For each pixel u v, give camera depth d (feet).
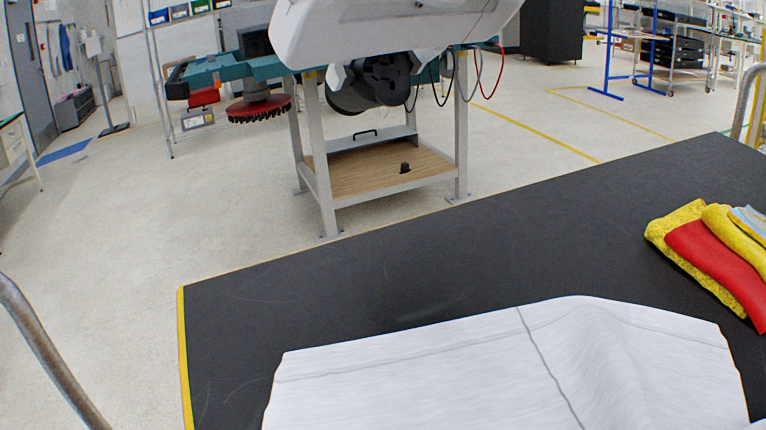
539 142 9.002
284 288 1.107
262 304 1.053
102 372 3.896
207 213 7.046
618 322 0.878
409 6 0.845
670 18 11.819
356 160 7.026
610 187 1.503
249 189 7.748
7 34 9.425
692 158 1.737
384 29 0.867
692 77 13.843
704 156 1.761
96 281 5.410
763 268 0.887
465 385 0.799
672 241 1.061
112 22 11.001
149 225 6.818
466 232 1.293
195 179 8.401
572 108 11.267
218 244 6.165
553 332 0.881
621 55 20.797
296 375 0.836
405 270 1.151
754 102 6.790
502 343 0.888
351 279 1.129
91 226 6.956
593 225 1.286
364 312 1.018
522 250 1.197
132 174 9.108
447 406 0.759
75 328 4.494
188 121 9.858
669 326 0.865
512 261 1.157
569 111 11.011
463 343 0.897
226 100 14.417
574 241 1.218
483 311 0.997
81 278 5.478
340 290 1.092
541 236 1.252
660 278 1.036
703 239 1.062
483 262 1.161
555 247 1.199
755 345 0.771
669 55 12.486
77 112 15.717
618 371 0.636
